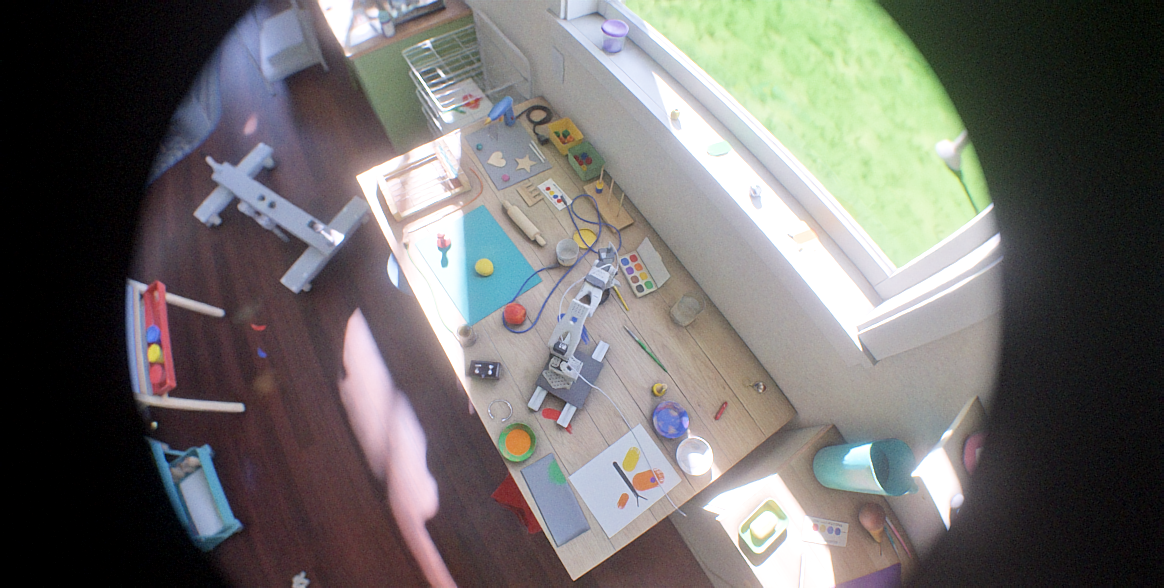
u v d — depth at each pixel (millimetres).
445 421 1765
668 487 1013
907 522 846
